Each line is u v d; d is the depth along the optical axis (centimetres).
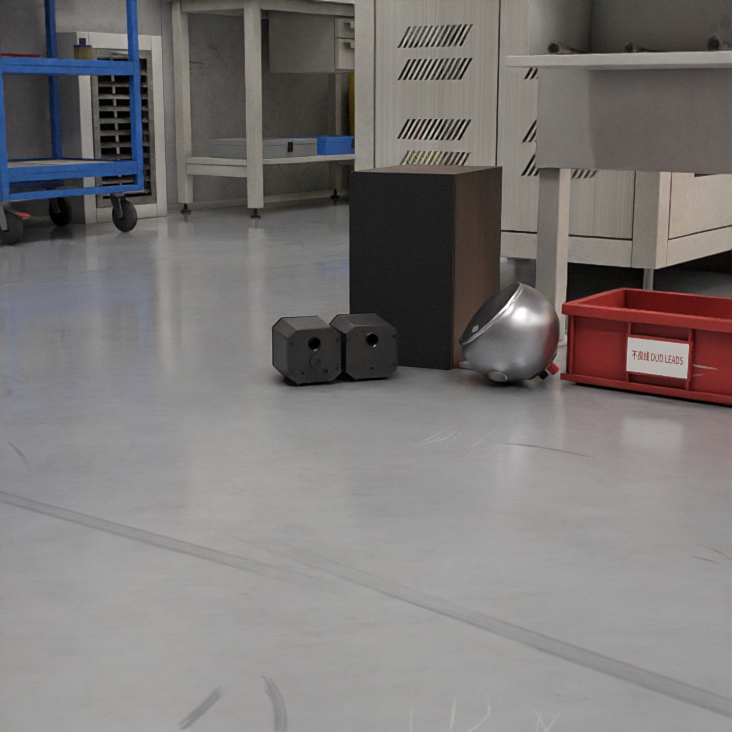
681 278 293.2
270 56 483.2
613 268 310.3
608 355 180.4
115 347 211.4
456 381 186.3
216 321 236.1
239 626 99.9
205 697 88.0
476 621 100.9
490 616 101.8
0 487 135.4
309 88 520.9
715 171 188.9
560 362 199.8
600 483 137.0
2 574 110.7
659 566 112.8
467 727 83.9
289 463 144.4
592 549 117.0
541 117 204.5
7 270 305.4
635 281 288.3
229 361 200.3
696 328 170.6
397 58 259.7
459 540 119.3
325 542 118.7
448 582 109.0
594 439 154.7
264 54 495.9
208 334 223.1
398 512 127.4
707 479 138.5
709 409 169.7
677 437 155.7
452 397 176.3
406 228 192.1
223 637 97.8
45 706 86.7
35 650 95.5
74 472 140.9
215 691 88.9
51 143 410.7
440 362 194.2
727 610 103.1
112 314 243.6
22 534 120.9
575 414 166.9
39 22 406.7
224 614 102.2
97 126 415.6
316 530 122.0
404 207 191.6
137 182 390.2
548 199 207.5
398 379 187.6
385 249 194.2
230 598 105.4
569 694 88.6
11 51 399.3
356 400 174.5
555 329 180.6
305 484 136.6
